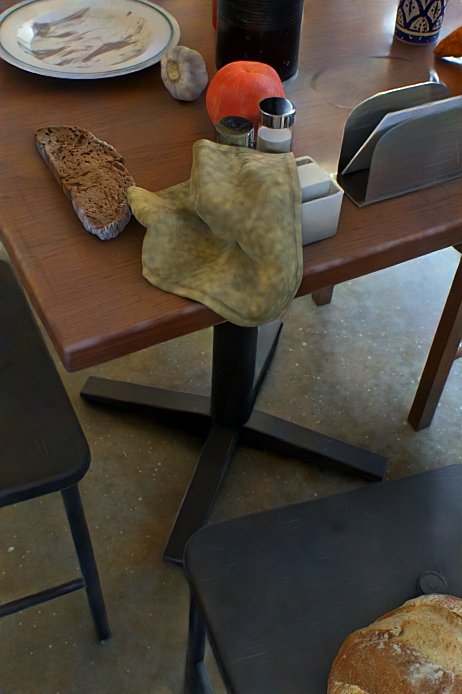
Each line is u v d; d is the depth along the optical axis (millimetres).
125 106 922
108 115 908
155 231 722
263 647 809
